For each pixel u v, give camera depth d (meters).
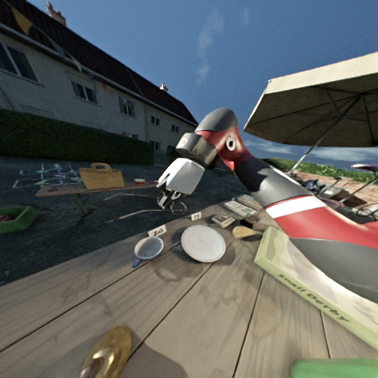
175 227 0.478
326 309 0.265
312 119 1.565
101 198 1.601
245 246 0.446
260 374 0.175
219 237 0.452
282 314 0.254
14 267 0.662
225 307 0.247
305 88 0.977
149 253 0.333
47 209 1.183
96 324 0.192
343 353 0.213
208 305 0.245
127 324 0.198
